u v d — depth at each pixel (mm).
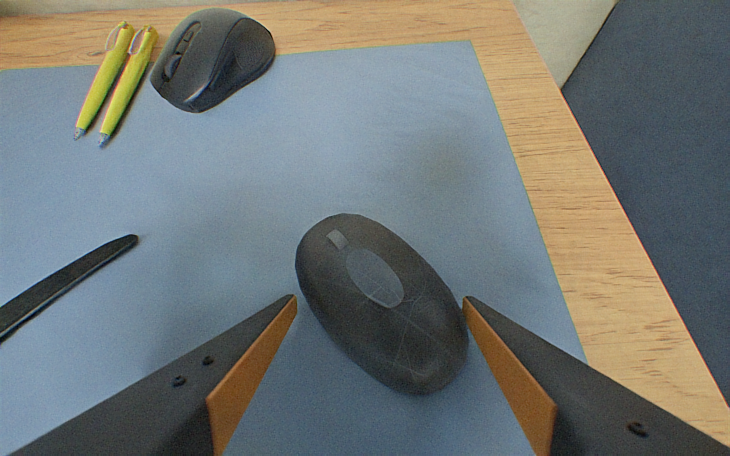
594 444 55
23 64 252
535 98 220
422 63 241
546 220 172
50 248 168
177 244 168
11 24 282
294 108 219
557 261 160
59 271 155
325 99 223
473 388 132
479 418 126
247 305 151
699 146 242
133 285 157
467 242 165
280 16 279
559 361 81
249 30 218
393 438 124
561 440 63
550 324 144
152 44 250
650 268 157
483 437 123
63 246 169
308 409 129
